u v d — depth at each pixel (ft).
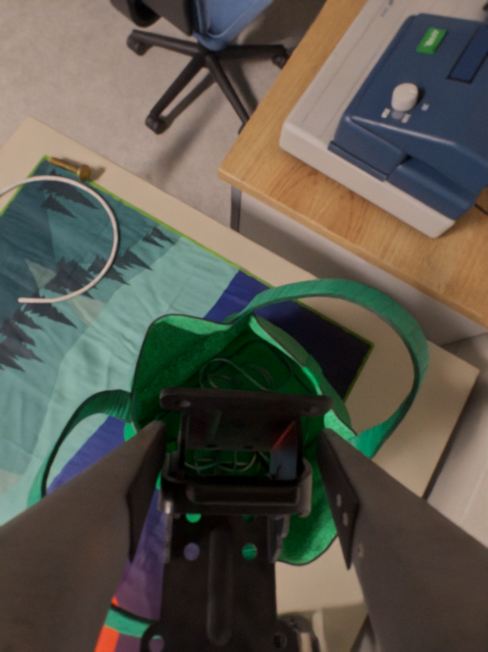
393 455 1.699
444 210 1.705
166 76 4.694
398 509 0.299
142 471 0.341
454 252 1.939
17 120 4.510
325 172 1.922
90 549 0.249
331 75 1.846
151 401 1.550
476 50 1.520
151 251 1.796
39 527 0.258
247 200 2.114
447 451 1.812
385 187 1.785
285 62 4.648
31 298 1.735
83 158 1.859
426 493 1.788
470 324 2.042
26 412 1.654
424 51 1.575
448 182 1.635
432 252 1.934
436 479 1.774
